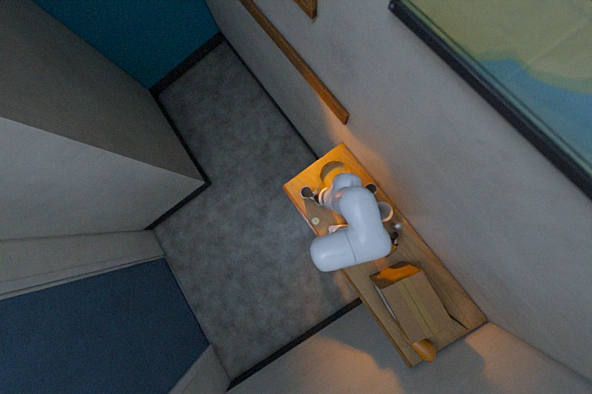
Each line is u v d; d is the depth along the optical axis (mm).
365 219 358
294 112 1303
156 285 1519
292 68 845
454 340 718
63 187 906
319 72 656
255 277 1605
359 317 1233
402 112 437
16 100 659
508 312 568
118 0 1298
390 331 756
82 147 804
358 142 732
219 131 1810
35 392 778
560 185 265
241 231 1668
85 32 1330
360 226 362
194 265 1705
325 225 840
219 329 1607
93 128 897
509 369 558
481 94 264
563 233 300
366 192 370
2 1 897
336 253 366
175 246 1756
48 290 988
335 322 1358
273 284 1575
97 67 1285
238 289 1617
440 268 751
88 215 1161
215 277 1662
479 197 398
